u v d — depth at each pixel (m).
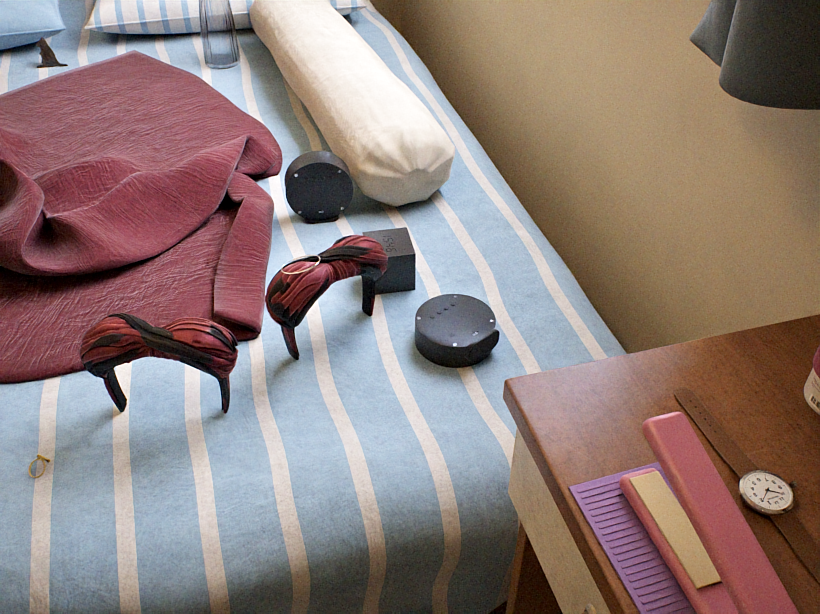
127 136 1.532
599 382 0.676
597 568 0.549
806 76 0.735
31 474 0.919
